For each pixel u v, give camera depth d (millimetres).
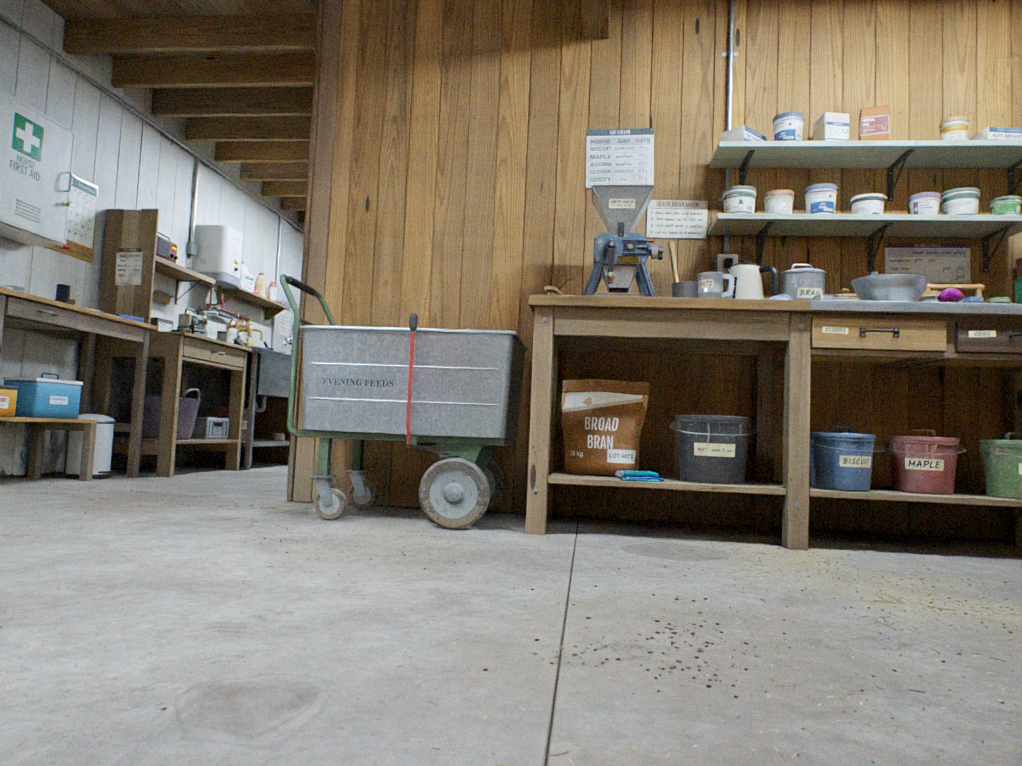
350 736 814
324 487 2606
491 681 1011
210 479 4143
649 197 2785
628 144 3116
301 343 3211
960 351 2358
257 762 743
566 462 2717
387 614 1346
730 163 3006
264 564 1765
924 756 825
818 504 2920
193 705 883
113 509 2663
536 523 2477
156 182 4807
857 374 2941
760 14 3100
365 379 2579
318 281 3234
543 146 3165
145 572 1618
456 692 963
